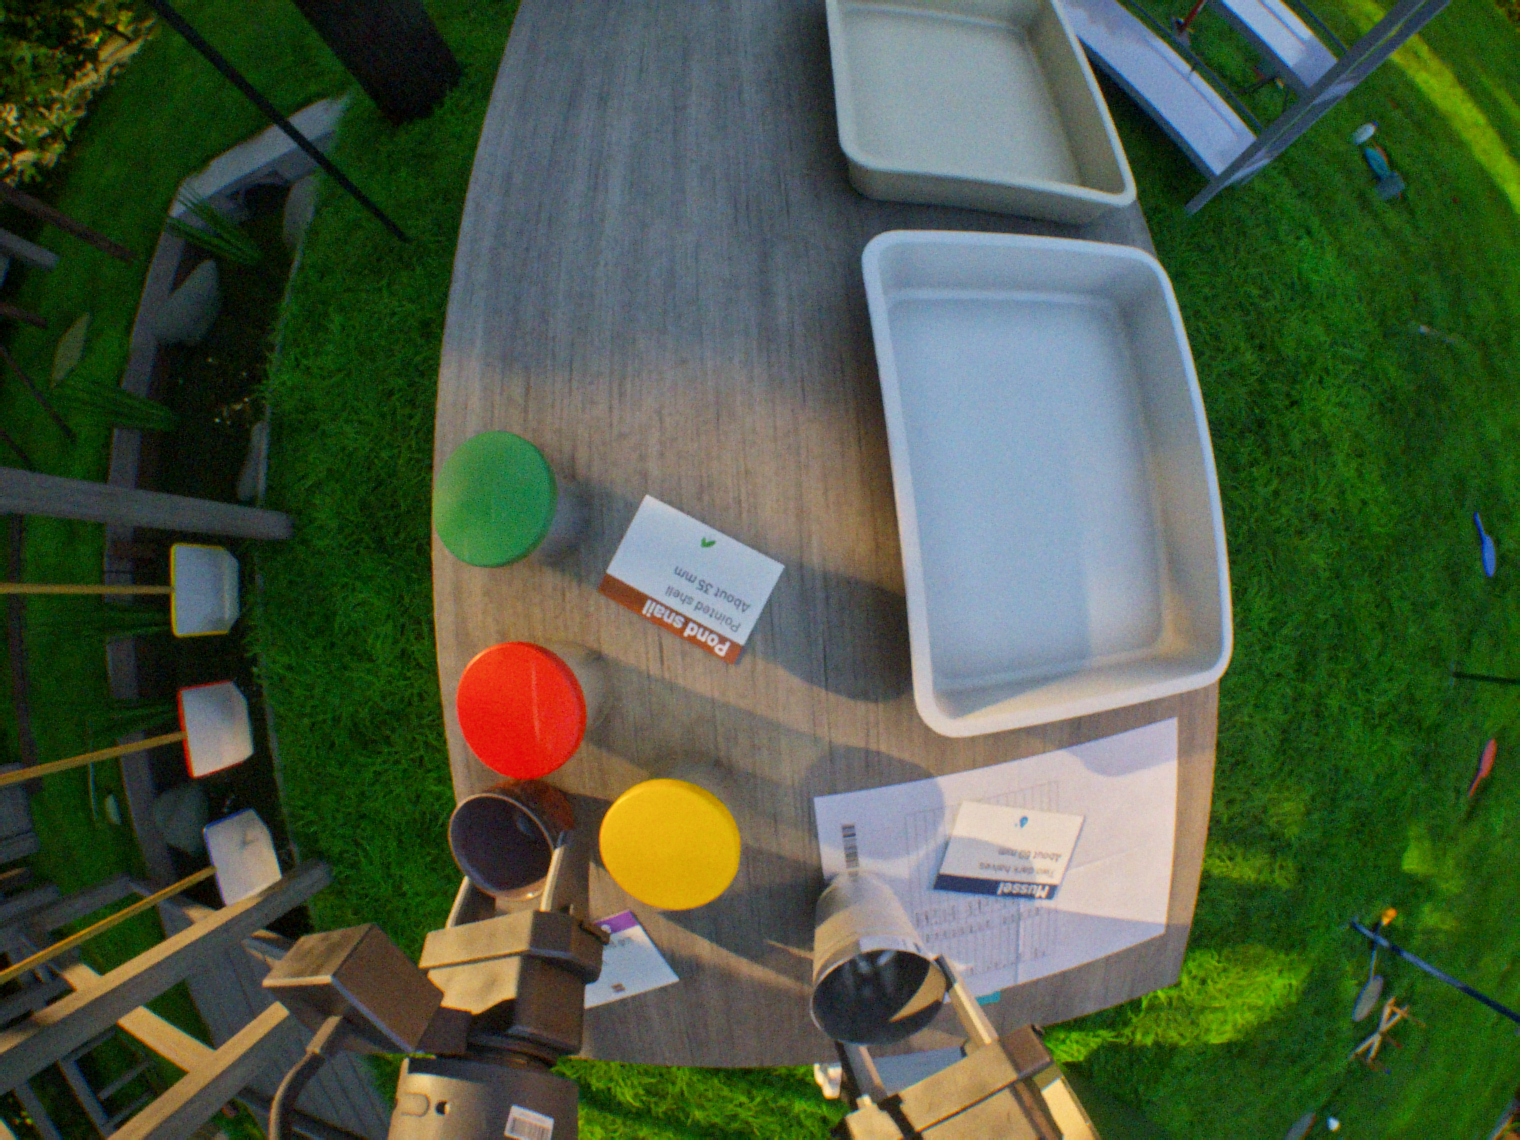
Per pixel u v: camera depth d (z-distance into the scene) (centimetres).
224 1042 102.3
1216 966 103.9
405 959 14.6
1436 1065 95.8
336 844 105.1
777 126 35.3
